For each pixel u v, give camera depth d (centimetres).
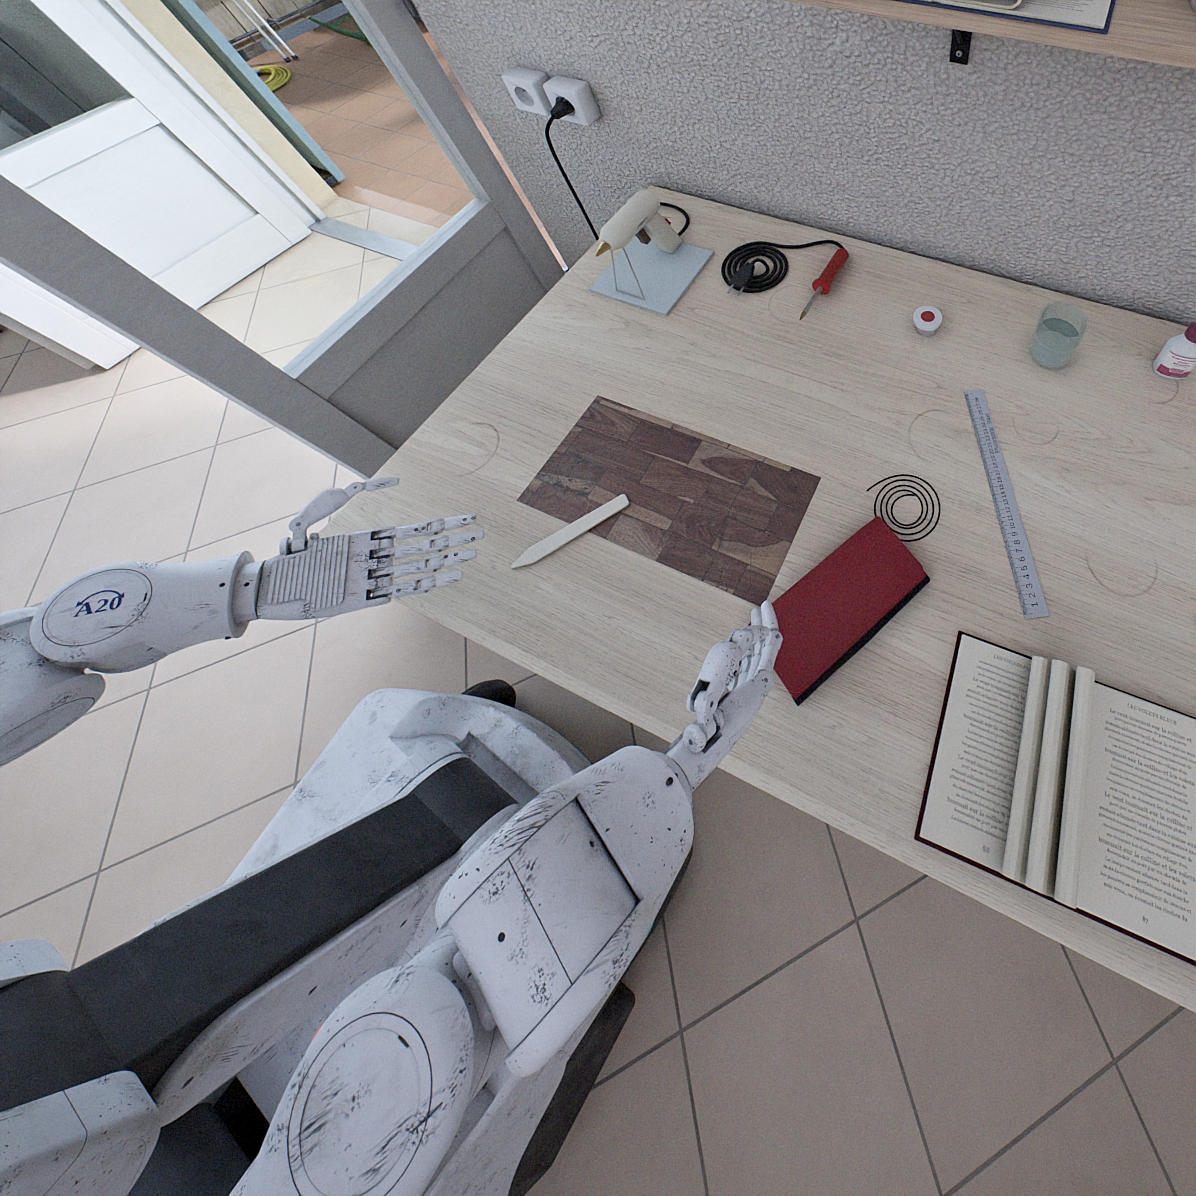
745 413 84.0
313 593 58.2
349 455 118.4
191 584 53.2
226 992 53.2
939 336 92.4
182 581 53.0
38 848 110.0
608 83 101.7
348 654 129.9
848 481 77.5
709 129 101.1
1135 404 84.5
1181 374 85.5
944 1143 88.6
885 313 95.4
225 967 54.7
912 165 91.1
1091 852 53.6
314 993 60.4
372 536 63.3
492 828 78.4
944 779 57.2
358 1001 29.0
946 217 96.5
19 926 103.6
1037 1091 91.6
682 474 78.1
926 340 91.9
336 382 112.8
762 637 49.3
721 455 79.8
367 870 67.9
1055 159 81.4
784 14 79.9
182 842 110.4
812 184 102.0
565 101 103.6
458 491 76.9
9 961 47.7
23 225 72.2
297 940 59.0
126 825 112.0
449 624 67.0
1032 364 89.0
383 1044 28.1
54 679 48.3
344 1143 26.9
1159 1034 95.1
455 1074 28.0
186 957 54.1
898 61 79.0
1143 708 60.5
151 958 53.0
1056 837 52.6
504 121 120.5
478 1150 68.6
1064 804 52.7
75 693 48.5
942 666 64.1
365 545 62.4
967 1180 86.5
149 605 51.2
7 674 46.9
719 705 45.5
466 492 76.8
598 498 76.1
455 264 131.5
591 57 98.6
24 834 111.3
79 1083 43.9
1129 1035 95.1
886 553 69.1
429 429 82.6
